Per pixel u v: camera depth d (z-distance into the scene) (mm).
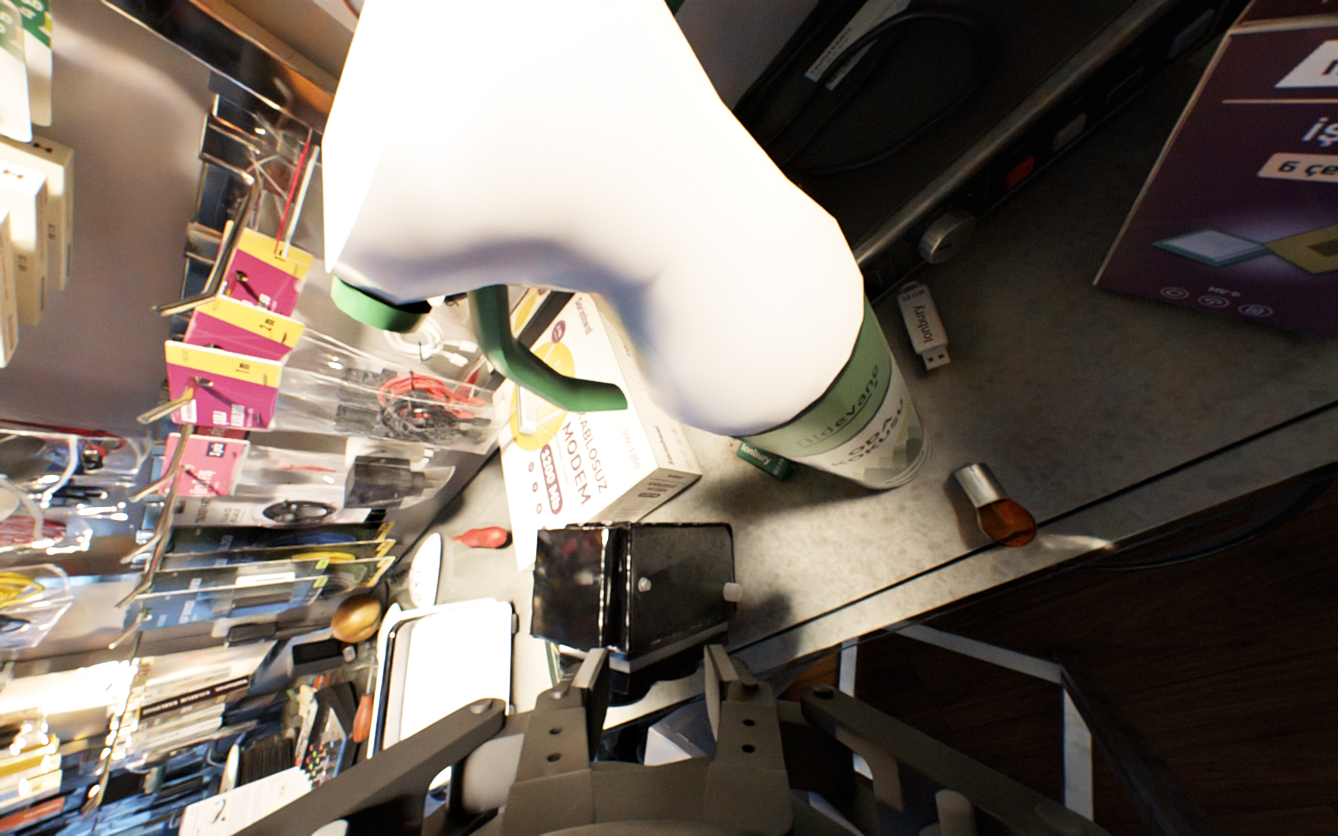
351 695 755
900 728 80
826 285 66
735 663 132
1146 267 167
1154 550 770
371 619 702
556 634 205
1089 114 190
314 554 565
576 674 126
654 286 56
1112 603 791
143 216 269
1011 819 56
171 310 168
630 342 74
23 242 204
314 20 229
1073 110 184
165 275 300
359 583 643
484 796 85
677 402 83
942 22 216
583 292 60
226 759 1615
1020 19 191
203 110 241
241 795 695
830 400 87
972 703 896
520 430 418
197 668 913
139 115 234
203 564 493
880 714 86
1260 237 131
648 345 70
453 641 394
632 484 292
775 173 60
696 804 61
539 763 63
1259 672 672
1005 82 190
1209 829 342
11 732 644
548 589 217
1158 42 171
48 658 655
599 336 357
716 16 294
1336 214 113
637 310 61
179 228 281
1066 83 174
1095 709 554
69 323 303
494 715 90
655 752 371
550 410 387
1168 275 164
